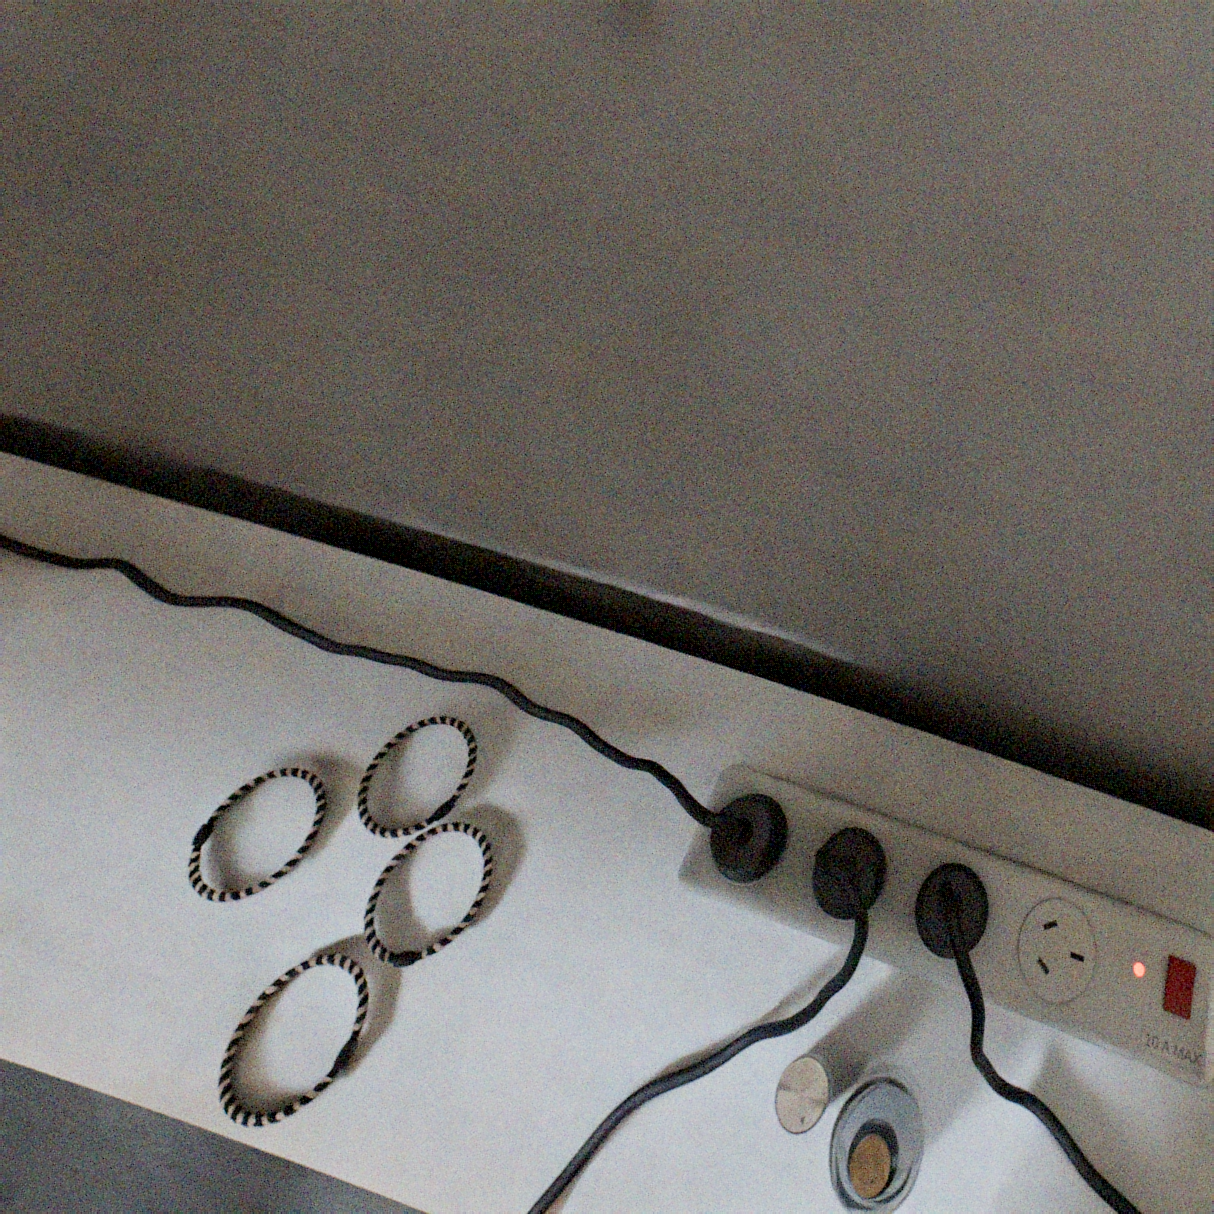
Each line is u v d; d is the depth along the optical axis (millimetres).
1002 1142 422
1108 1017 424
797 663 606
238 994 441
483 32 170
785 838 451
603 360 281
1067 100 142
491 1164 411
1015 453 251
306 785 492
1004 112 148
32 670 521
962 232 177
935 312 204
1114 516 266
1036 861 486
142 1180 307
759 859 428
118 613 540
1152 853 492
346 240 262
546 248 232
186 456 593
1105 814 502
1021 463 256
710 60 158
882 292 203
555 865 475
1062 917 444
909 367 229
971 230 176
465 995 443
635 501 400
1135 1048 419
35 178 287
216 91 215
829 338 228
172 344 395
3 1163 296
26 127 259
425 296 279
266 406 439
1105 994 429
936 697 564
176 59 209
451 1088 424
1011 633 400
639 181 195
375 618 544
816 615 479
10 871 467
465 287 266
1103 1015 425
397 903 463
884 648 496
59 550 561
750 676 534
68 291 373
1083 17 129
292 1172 339
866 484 304
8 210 316
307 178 238
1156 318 182
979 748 669
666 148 183
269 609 540
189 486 685
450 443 406
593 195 205
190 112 227
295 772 491
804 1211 406
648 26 156
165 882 466
